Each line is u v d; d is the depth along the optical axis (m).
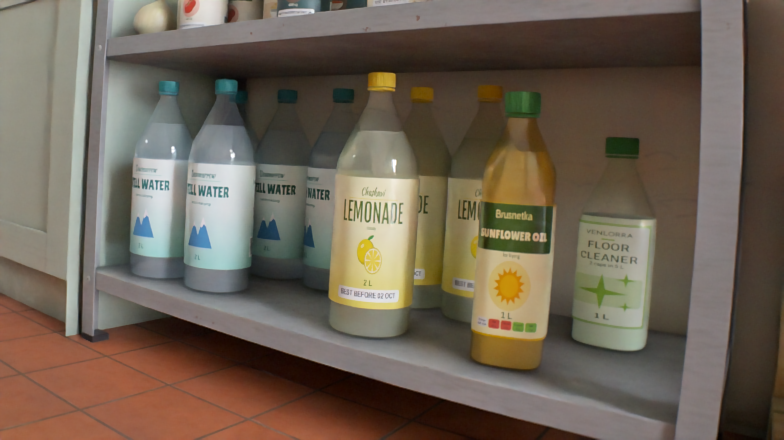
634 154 0.710
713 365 0.464
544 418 0.560
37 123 1.176
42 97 1.168
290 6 0.855
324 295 0.967
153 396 0.836
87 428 0.721
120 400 0.814
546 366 0.645
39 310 1.207
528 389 0.579
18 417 0.731
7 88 1.267
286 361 1.011
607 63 0.806
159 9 1.052
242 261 0.956
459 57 0.855
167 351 1.030
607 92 0.853
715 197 0.473
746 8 0.699
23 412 0.747
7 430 0.693
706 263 0.475
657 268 0.793
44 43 1.175
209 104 1.311
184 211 1.031
